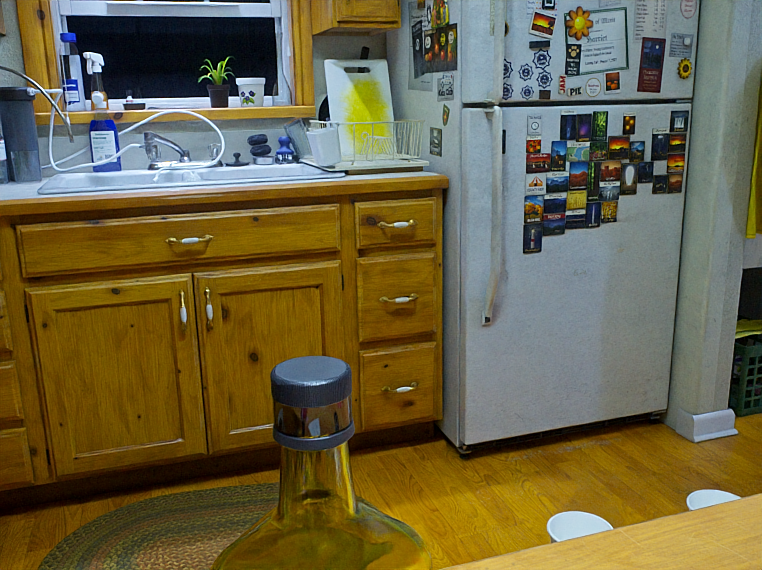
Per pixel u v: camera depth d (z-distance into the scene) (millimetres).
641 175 2289
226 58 2659
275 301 2148
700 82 2270
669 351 2494
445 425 2467
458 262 2234
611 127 2219
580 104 2240
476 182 2119
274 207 2095
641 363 2467
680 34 2220
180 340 2077
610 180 2257
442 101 2226
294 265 2140
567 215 2237
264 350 2173
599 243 2302
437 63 2228
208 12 2553
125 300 2003
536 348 2318
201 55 2630
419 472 2295
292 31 2585
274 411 299
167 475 2257
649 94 2234
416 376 2346
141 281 2011
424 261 2261
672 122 2281
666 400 2541
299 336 2197
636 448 2418
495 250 2113
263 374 2189
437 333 2357
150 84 2598
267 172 2533
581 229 2269
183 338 2079
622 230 2318
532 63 2088
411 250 2261
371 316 2248
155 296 2027
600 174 2242
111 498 2178
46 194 1951
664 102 2332
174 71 2614
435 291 2304
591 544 655
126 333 2033
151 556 1881
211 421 2163
